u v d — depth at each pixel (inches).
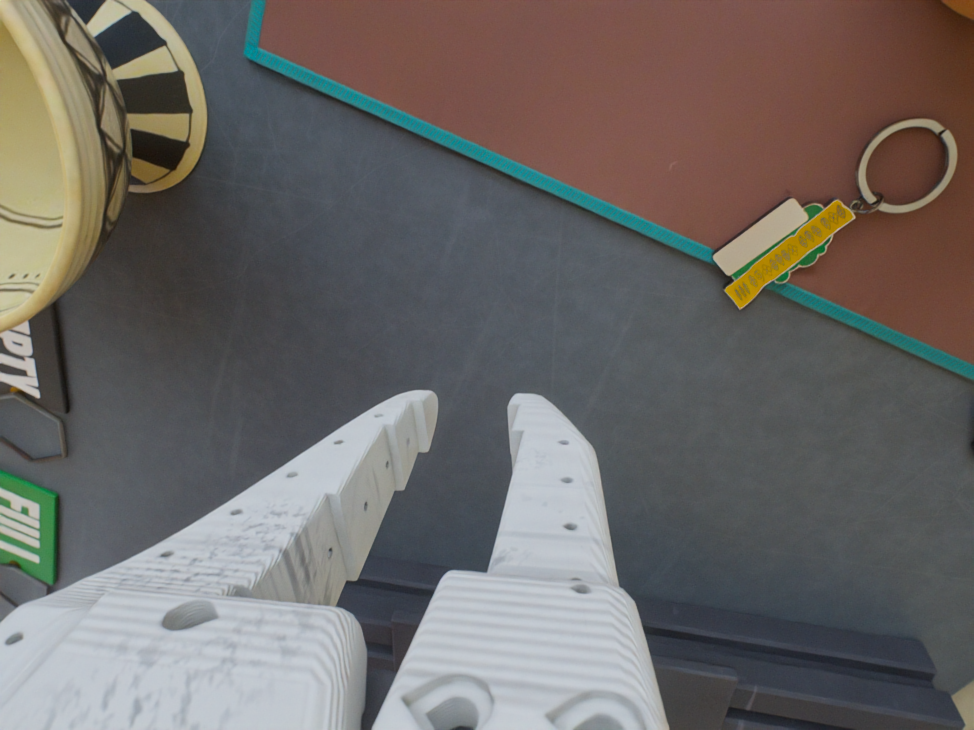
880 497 9.80
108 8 8.04
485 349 9.81
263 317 10.27
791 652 10.83
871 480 9.69
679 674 9.87
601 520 3.07
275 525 3.12
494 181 8.55
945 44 6.81
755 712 10.68
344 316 9.99
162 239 9.91
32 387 11.79
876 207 7.41
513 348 9.71
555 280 9.06
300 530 3.09
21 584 15.20
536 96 7.80
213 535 3.06
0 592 15.39
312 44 7.98
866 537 10.20
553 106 7.82
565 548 2.84
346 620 1.99
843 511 10.04
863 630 11.14
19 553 14.37
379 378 10.43
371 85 8.09
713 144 7.70
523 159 8.19
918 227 7.73
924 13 6.72
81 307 10.85
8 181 7.97
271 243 9.60
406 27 7.69
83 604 2.44
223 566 2.81
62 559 14.42
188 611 2.09
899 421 9.15
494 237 8.92
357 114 8.45
